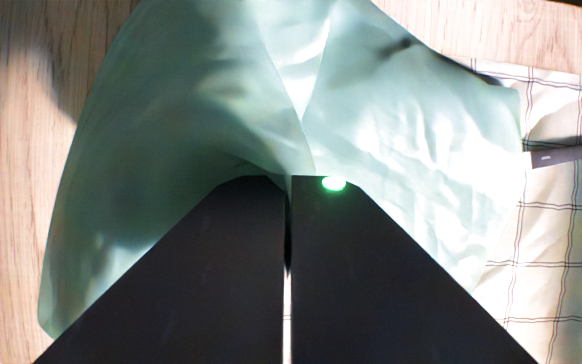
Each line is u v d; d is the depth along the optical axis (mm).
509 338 57
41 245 256
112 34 244
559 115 254
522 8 247
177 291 65
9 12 240
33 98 246
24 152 250
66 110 248
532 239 263
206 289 66
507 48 250
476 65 250
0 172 251
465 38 249
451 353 55
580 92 253
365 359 54
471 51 250
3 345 263
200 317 61
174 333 58
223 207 88
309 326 59
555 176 259
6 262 257
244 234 79
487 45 250
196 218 84
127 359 53
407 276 69
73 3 241
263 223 82
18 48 243
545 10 248
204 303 63
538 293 267
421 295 65
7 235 255
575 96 253
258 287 66
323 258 73
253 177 99
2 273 258
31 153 250
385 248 76
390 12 246
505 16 248
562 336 271
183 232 80
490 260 263
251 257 73
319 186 96
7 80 245
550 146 256
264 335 58
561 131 256
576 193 260
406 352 55
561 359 273
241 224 82
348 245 76
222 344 56
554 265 265
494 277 265
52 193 253
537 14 248
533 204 260
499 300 266
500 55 250
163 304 63
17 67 244
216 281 67
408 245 77
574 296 268
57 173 252
